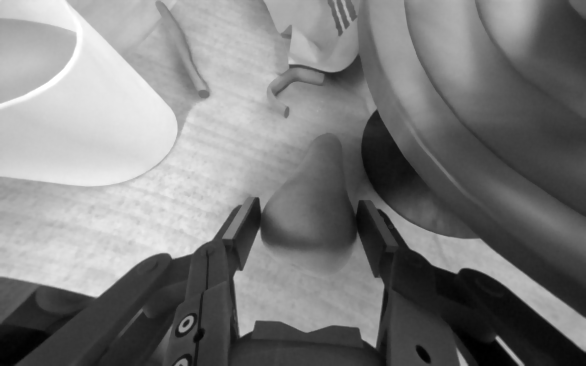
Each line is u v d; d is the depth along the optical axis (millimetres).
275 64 210
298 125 184
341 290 136
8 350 761
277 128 181
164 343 655
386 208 159
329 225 87
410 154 54
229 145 171
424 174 53
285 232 87
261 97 193
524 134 51
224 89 193
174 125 167
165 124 155
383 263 76
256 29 226
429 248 150
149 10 221
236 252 79
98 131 114
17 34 134
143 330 65
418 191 147
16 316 679
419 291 56
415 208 148
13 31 134
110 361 60
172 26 200
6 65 126
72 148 111
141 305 57
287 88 199
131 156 137
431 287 57
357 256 145
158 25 217
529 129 51
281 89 192
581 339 139
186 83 192
